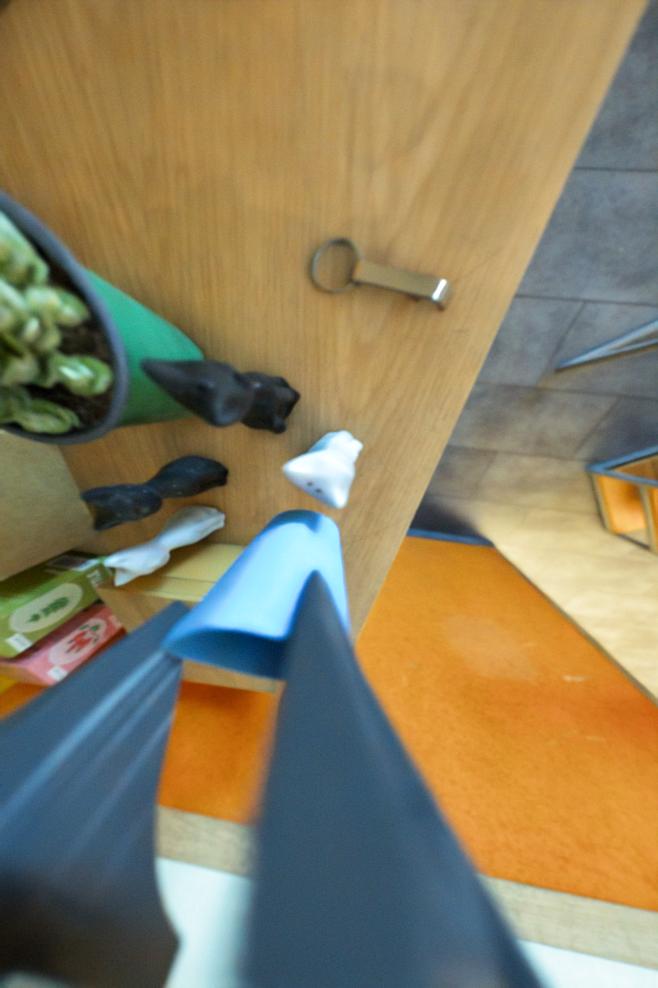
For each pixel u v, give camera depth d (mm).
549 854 324
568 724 475
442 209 124
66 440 126
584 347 776
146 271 153
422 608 737
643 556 1189
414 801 55
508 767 405
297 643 55
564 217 634
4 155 132
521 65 100
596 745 447
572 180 601
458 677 543
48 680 282
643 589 1306
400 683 518
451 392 170
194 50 107
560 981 249
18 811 53
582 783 395
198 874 285
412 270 138
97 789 64
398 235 131
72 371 94
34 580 274
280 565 96
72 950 52
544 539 1203
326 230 133
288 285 148
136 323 114
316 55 104
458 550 1114
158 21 105
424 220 127
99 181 133
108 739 70
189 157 125
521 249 129
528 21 95
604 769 415
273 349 168
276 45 104
